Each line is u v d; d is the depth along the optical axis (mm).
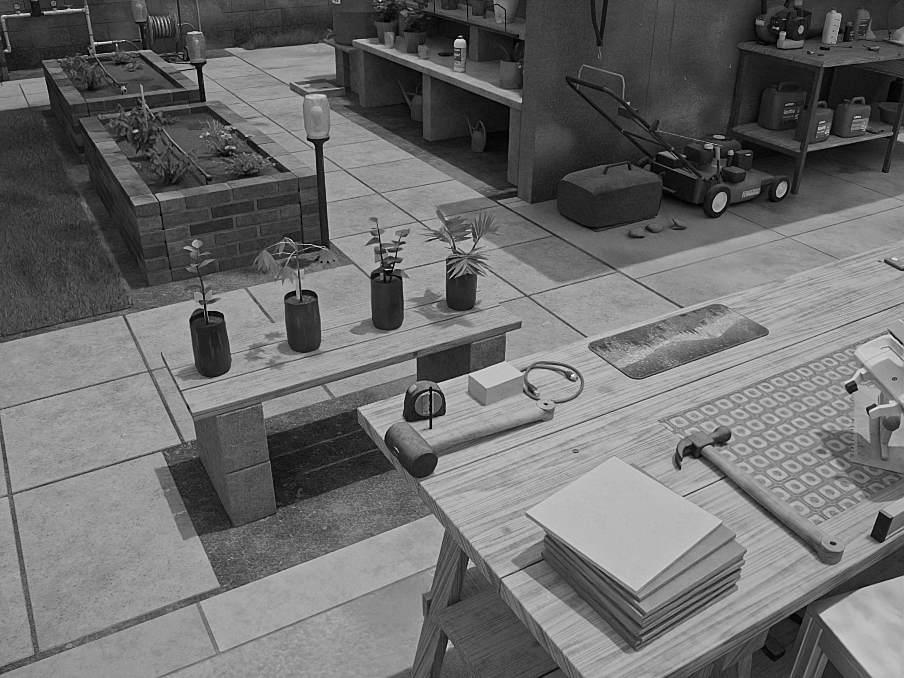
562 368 1675
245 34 9455
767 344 1770
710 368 1681
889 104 5796
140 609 2185
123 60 6672
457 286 2719
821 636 1220
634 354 1721
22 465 2711
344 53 7515
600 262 4209
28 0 8171
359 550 2403
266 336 2603
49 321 3556
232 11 9266
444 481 1360
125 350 3383
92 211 4795
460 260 2614
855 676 1154
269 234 4127
